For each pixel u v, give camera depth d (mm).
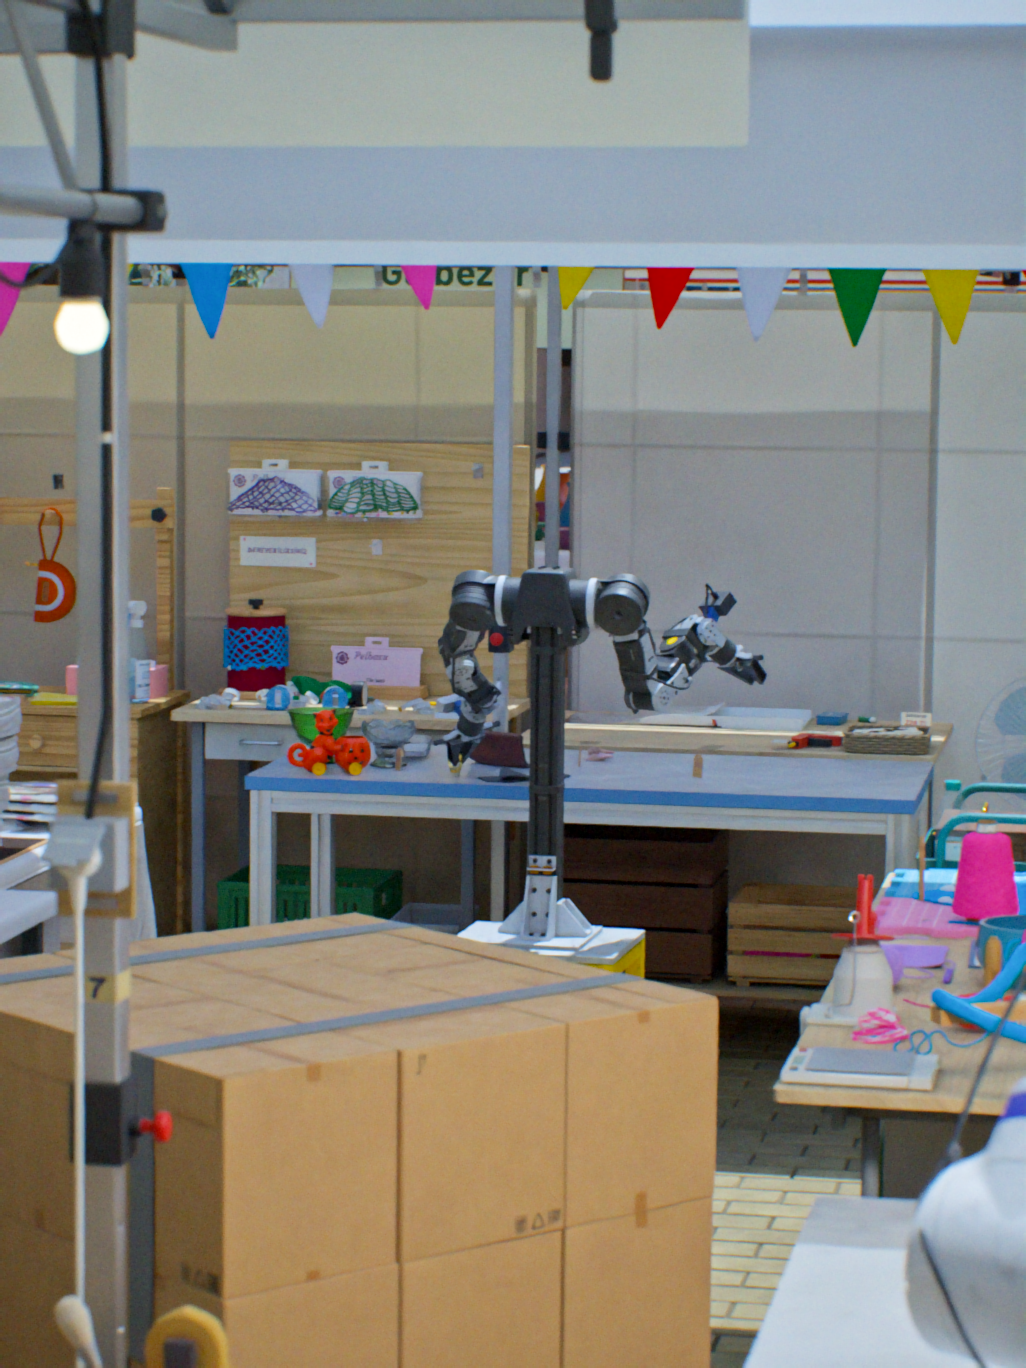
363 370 8866
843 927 8109
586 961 6959
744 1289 6279
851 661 8702
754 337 7997
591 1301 4352
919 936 5674
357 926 4912
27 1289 4308
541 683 7069
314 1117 4048
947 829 6315
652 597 8782
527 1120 4254
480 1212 4218
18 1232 4318
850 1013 4962
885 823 7298
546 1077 4267
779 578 8712
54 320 9015
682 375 8706
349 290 8847
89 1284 3323
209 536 8994
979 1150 5080
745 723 8439
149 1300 4092
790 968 8144
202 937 4823
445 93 3590
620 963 7021
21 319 9033
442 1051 4157
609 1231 4361
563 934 7114
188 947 4749
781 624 8723
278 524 8851
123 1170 3331
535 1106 4260
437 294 8806
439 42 3587
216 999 4405
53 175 4173
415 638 8812
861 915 4960
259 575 8875
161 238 4155
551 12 3528
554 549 8803
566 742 8142
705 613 7273
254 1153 3995
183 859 8912
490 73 3580
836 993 4982
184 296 8938
